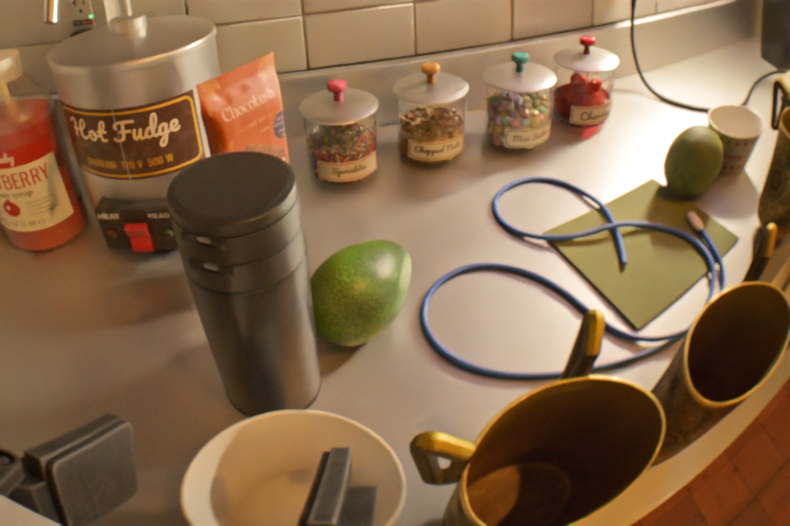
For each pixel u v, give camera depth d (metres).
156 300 0.330
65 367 0.251
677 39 0.581
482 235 0.357
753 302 0.091
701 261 0.219
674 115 0.449
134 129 0.357
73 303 0.323
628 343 0.190
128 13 0.415
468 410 0.192
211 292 0.187
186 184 0.207
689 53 0.587
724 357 0.091
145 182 0.367
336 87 0.475
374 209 0.427
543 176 0.411
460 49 0.616
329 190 0.472
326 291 0.263
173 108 0.368
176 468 0.172
